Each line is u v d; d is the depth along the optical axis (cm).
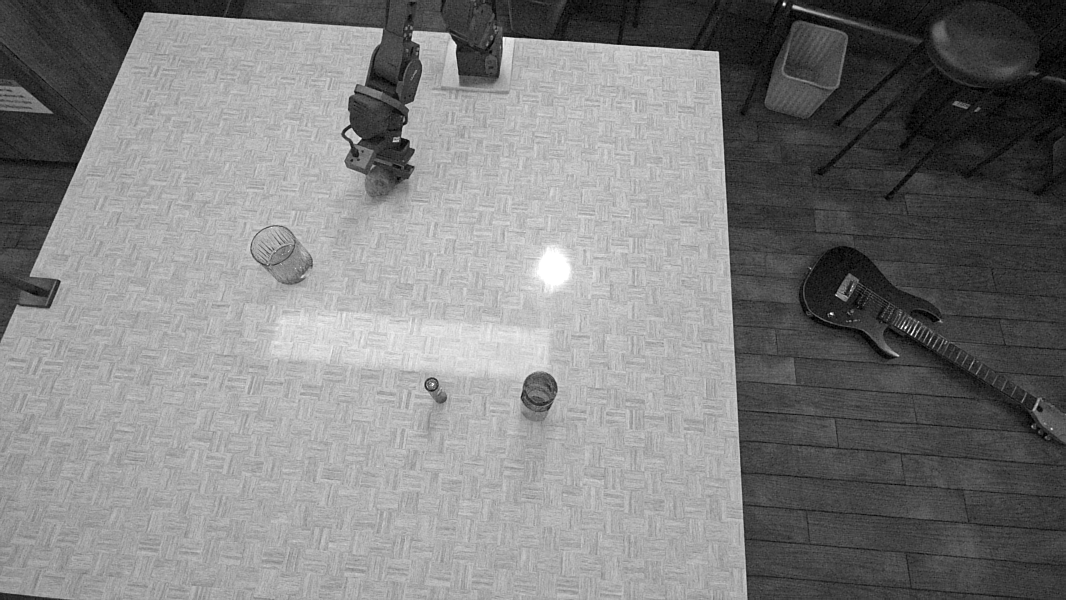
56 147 195.4
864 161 213.3
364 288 107.8
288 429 98.2
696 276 108.6
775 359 185.4
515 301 106.8
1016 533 166.3
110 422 98.6
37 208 206.0
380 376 101.6
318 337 104.2
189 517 93.0
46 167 212.4
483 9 108.0
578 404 99.7
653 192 115.4
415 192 115.4
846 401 180.4
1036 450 174.9
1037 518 167.8
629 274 108.8
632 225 112.7
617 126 121.4
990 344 188.0
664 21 238.7
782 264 197.8
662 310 106.1
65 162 213.2
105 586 89.3
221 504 93.7
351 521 92.8
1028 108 222.2
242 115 122.5
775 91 212.6
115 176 116.8
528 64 127.6
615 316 105.7
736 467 95.8
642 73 126.6
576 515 93.1
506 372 101.8
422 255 110.3
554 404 99.7
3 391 100.6
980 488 170.8
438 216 113.4
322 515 93.1
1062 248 200.0
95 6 181.0
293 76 126.3
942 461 173.7
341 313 105.9
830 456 174.2
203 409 99.4
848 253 194.8
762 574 162.3
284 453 96.7
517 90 124.9
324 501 93.9
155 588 89.2
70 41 172.5
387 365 102.3
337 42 129.9
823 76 220.0
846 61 230.8
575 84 125.5
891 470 172.7
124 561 90.6
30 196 207.9
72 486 94.8
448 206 114.2
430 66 127.4
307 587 89.3
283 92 124.7
